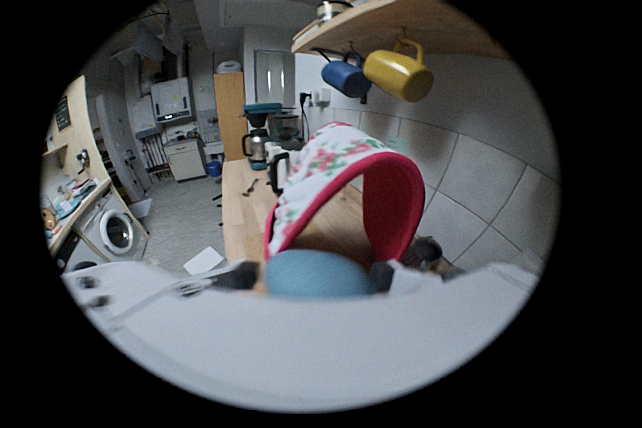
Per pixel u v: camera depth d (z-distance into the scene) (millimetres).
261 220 498
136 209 1701
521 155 109
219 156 2672
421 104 275
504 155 138
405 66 141
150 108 1638
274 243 210
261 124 755
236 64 1344
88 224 509
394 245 193
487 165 175
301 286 72
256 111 664
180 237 1401
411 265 271
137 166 2021
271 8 705
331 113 594
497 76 90
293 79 1703
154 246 1231
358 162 102
